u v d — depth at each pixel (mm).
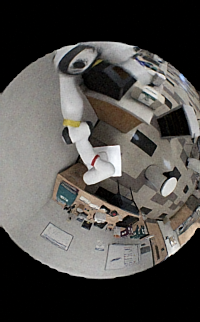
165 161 1237
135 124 595
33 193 489
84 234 724
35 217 516
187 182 1165
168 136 872
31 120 227
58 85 209
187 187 1189
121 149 1354
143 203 1567
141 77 78
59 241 412
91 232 810
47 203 885
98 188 1630
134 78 300
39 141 374
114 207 818
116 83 228
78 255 300
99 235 797
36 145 363
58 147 646
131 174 1435
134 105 397
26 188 371
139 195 1524
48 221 616
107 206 829
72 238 563
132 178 1452
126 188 1527
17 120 139
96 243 617
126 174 1452
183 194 1275
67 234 594
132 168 1403
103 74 186
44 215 659
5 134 99
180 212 1220
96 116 1048
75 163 1483
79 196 855
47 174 664
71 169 1119
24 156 288
